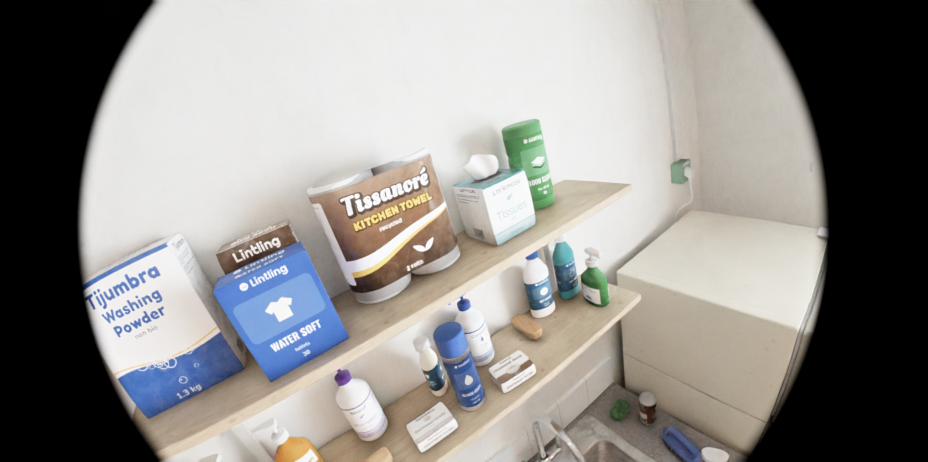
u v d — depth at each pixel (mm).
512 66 786
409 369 787
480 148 781
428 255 598
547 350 779
